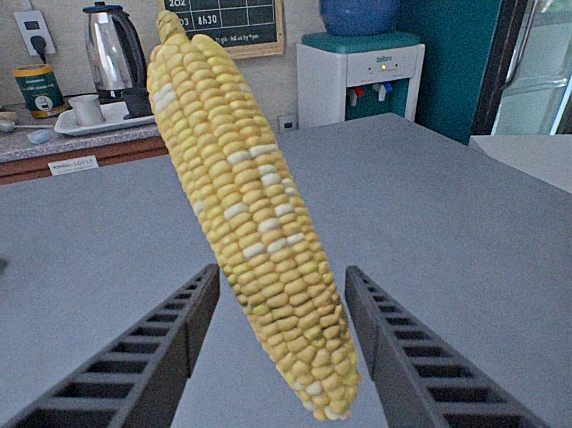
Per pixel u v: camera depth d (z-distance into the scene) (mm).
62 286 472
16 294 464
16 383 357
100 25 983
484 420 70
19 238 571
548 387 326
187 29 1249
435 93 1369
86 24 993
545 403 314
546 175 771
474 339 372
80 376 79
